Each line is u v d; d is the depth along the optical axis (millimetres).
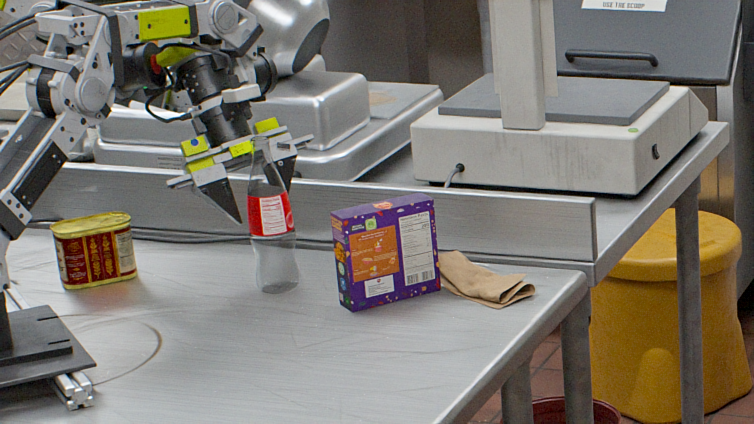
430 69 5396
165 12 2402
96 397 2243
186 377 2293
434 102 3180
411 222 2489
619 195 2902
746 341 4696
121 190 2789
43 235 2786
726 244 4183
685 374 3379
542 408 3422
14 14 2467
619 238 2736
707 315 4201
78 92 2302
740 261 4532
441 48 5365
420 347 2366
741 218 4507
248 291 2558
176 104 2624
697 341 3356
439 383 2262
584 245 2628
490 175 2915
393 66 5425
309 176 2876
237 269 2638
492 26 2859
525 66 2833
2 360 2238
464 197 2648
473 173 2921
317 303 2512
